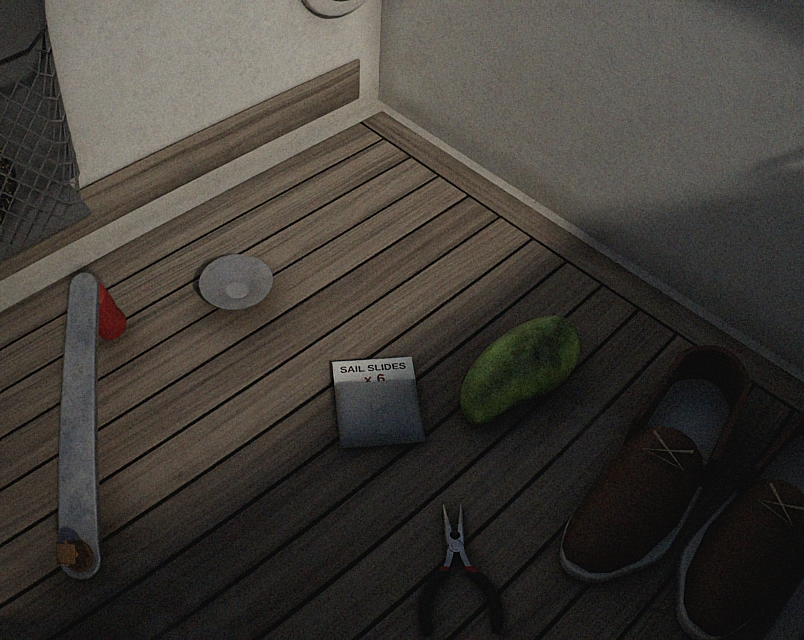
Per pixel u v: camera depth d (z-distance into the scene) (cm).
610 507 63.2
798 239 77.9
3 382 70.1
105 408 70.2
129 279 83.9
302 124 106.8
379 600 59.3
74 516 57.3
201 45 87.8
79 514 57.5
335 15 100.6
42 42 64.3
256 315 82.4
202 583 58.1
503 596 60.7
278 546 62.1
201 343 78.4
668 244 90.4
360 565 61.7
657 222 90.3
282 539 62.7
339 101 110.4
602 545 61.3
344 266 89.6
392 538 64.2
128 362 75.2
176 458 67.4
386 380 76.8
